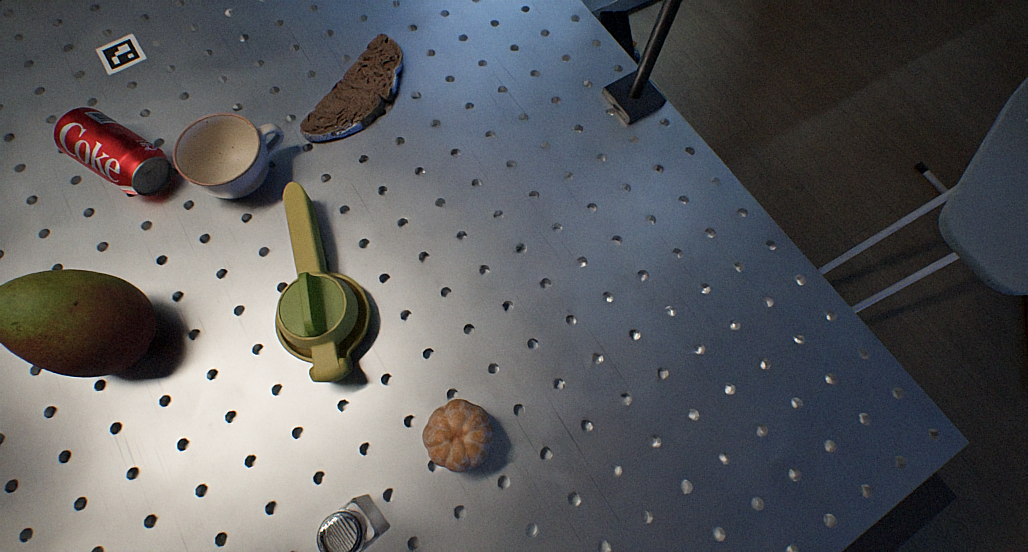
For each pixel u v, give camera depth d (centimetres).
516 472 53.0
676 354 57.6
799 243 161.6
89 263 59.5
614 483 52.8
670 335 58.3
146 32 71.1
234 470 52.3
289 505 51.4
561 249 61.6
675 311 59.5
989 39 192.4
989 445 142.0
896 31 192.5
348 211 63.9
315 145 65.6
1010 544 133.6
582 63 71.2
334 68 69.9
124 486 51.6
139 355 52.3
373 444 53.5
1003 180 72.5
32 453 52.4
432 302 58.9
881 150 174.2
